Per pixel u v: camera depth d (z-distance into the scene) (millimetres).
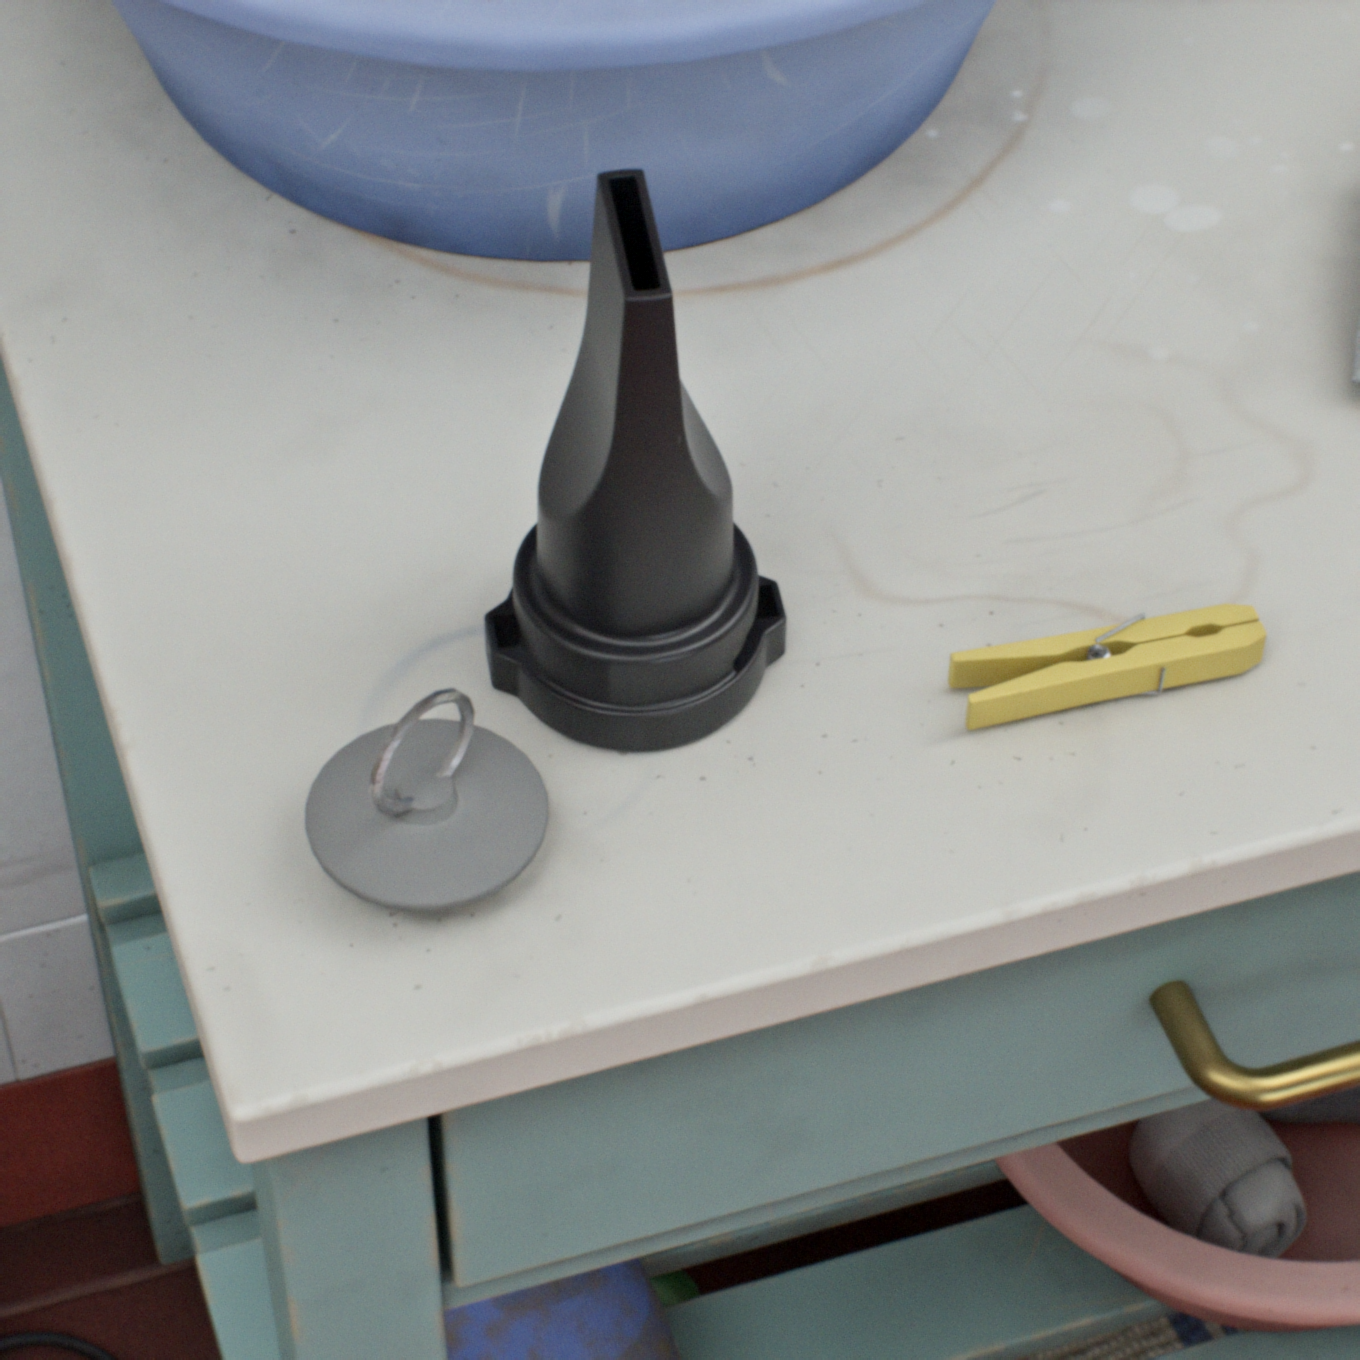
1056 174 925
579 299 890
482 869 750
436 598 822
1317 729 800
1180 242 908
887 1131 836
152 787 783
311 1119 735
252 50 837
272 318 884
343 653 810
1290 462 856
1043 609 823
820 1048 800
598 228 727
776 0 788
